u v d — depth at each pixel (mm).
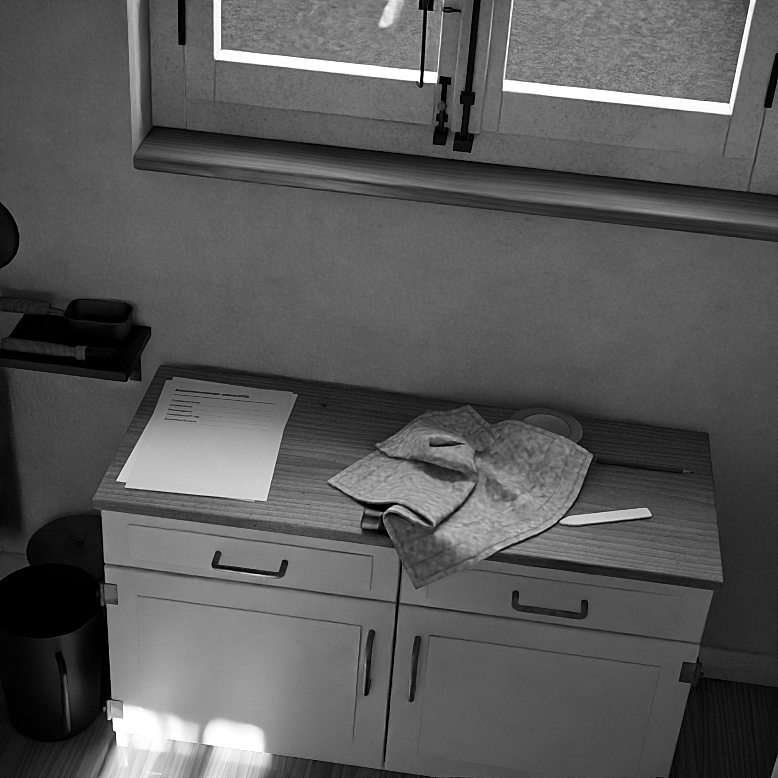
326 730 2301
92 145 2243
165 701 2313
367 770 2408
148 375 2460
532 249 2241
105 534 2146
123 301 2387
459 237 2246
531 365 2352
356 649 2201
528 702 2213
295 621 2186
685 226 2155
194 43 2205
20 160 2272
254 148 2258
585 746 2247
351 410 2340
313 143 2281
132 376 2459
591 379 2352
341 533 2078
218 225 2289
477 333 2333
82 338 2340
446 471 2182
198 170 2209
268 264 2315
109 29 2138
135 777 2365
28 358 2298
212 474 2168
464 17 2115
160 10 2196
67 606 2458
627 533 2115
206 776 2376
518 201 2168
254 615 2190
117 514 2123
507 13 2118
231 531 2113
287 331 2377
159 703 2317
